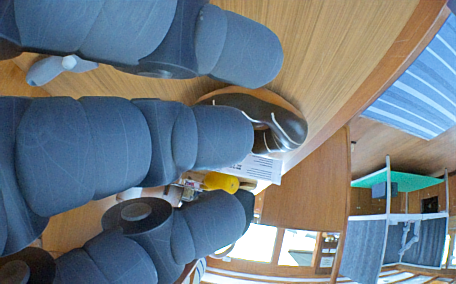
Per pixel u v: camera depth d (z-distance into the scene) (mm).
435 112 925
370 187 2853
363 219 2199
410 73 786
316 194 1451
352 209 3032
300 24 89
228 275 2967
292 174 1527
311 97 149
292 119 141
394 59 81
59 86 215
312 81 130
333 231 1314
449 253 1232
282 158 314
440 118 939
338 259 1223
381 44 77
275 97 142
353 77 111
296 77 132
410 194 2760
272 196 1477
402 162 2029
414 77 792
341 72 112
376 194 2491
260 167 310
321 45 97
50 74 147
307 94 147
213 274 2990
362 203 3045
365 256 1808
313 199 1439
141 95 208
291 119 141
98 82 192
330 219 1364
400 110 1146
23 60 150
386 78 99
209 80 160
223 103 142
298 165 1550
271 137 186
